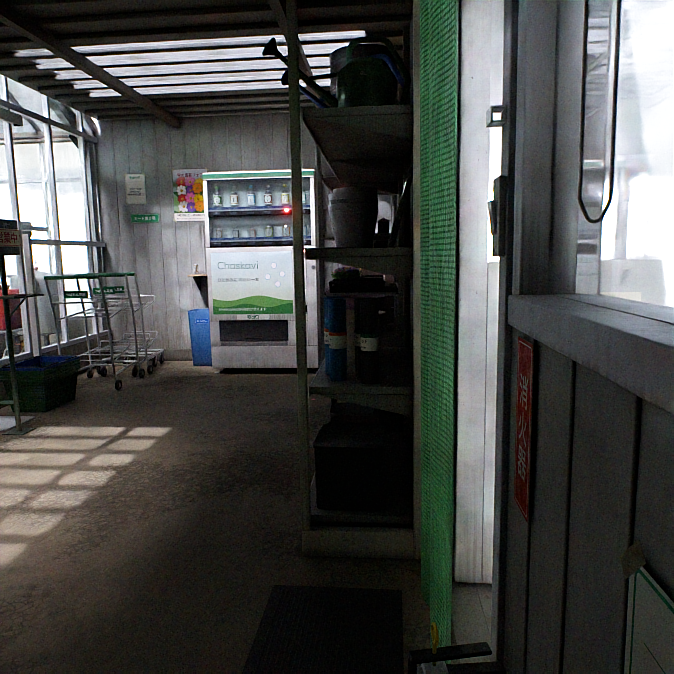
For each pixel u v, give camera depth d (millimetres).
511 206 842
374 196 2346
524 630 787
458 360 1745
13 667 1513
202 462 3017
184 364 5826
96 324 5295
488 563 1827
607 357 422
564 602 617
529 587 772
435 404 1249
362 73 1903
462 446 1782
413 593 1813
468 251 1695
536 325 617
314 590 1832
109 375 5344
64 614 1738
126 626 1676
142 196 5836
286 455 3099
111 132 5770
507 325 868
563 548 611
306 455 1993
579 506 572
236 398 4376
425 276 1525
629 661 444
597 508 523
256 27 3468
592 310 539
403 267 1920
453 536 1878
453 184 1101
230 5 3215
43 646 1594
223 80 4496
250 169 5710
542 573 708
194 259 5889
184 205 5812
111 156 5809
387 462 2579
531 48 712
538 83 718
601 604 515
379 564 1988
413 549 2014
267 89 4730
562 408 624
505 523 913
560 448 633
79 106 5124
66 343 5202
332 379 2107
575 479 583
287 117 5607
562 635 623
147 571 1971
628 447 447
